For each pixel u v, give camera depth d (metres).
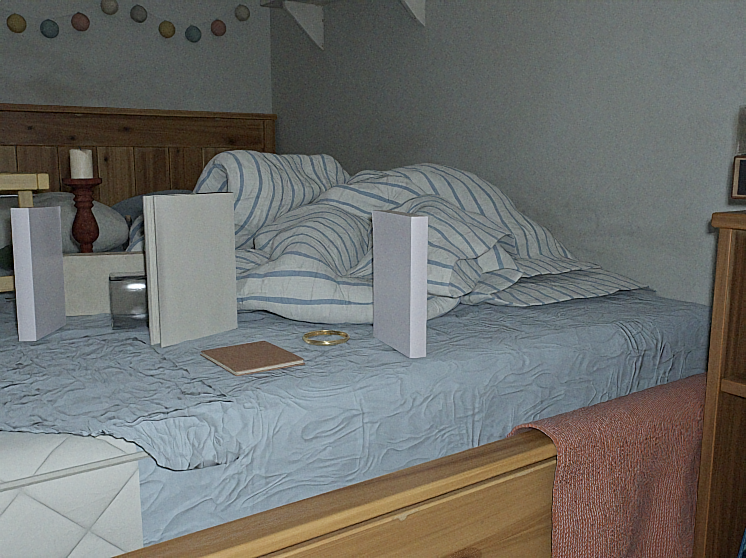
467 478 0.789
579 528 0.893
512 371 1.025
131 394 0.816
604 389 1.152
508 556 0.871
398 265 0.979
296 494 0.842
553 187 1.740
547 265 1.447
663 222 1.508
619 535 0.918
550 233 1.587
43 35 2.381
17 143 2.332
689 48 1.426
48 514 0.686
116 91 2.536
